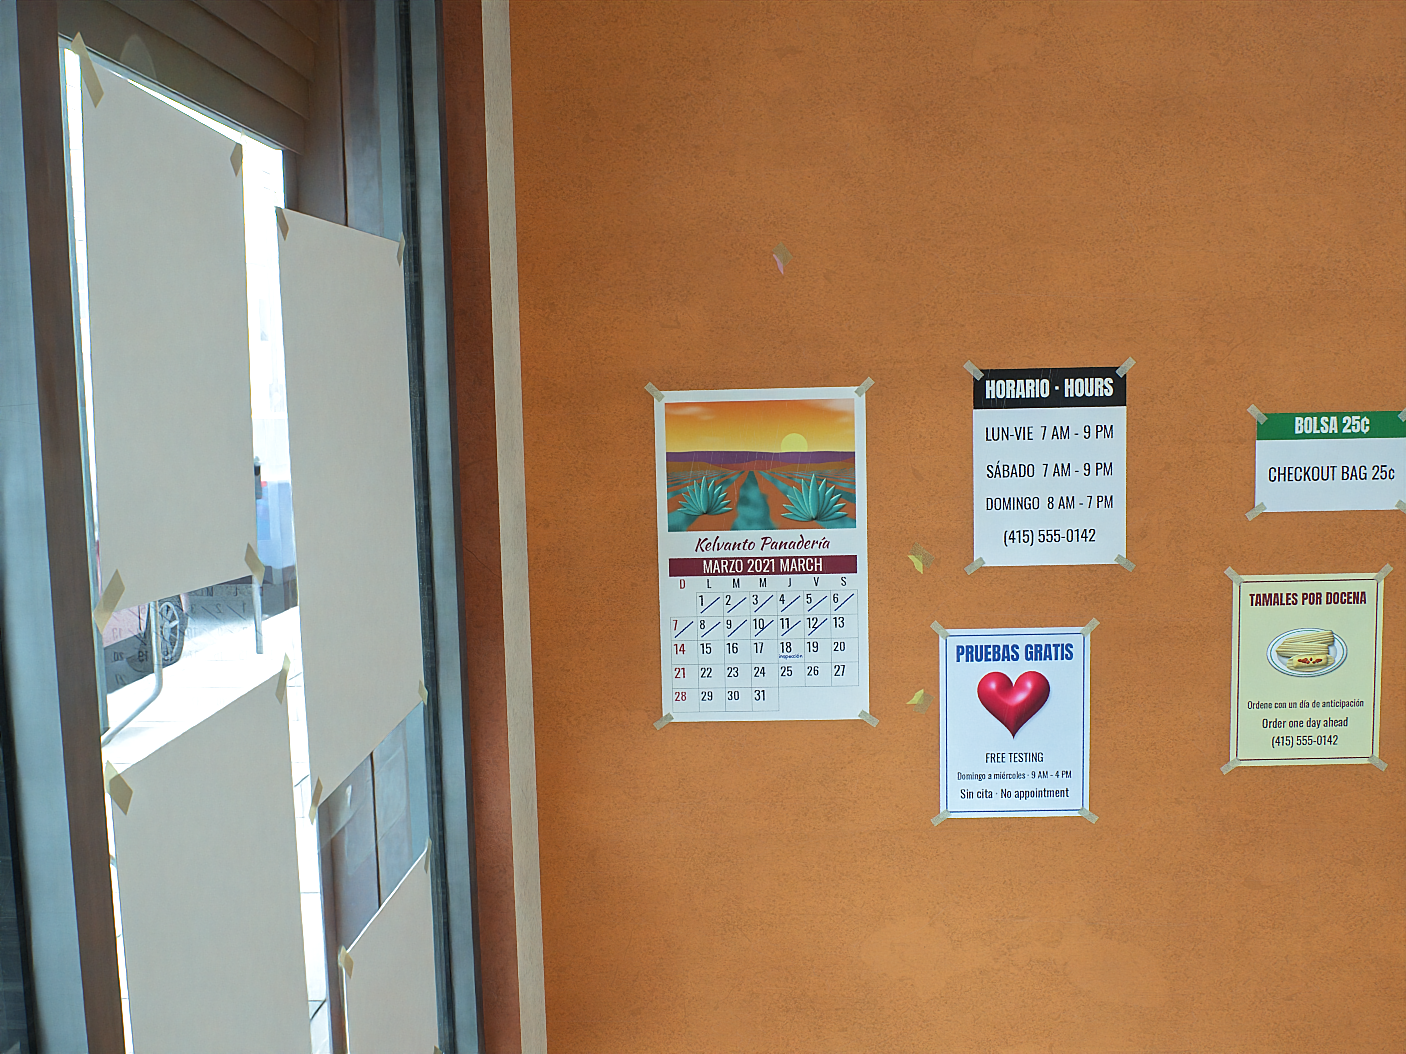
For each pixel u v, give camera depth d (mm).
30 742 766
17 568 757
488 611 1815
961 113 1920
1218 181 1914
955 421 1962
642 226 1955
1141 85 1906
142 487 953
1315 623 1966
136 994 923
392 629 1591
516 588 1914
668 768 2029
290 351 1262
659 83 1935
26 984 776
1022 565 1976
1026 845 2017
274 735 1201
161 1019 960
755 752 2021
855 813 2023
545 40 1936
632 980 2063
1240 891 2010
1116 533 1966
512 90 1944
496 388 1798
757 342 1964
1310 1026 2025
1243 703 1982
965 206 1933
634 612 2009
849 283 1950
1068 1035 2042
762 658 2006
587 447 1989
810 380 1966
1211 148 1910
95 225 889
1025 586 1980
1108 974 2031
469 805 1814
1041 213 1929
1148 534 1965
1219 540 1962
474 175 1761
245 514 1145
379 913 1510
